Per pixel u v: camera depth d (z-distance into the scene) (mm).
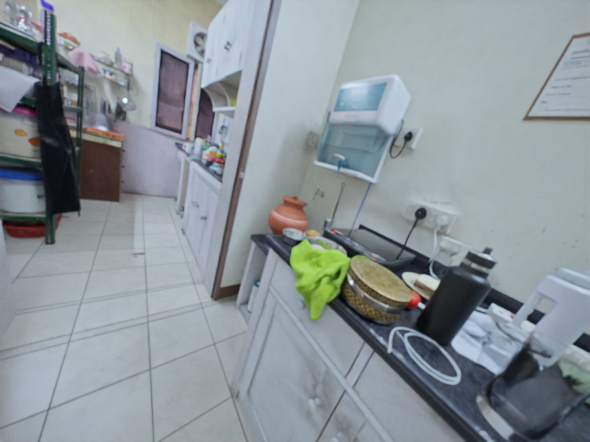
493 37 706
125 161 2604
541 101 612
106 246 1584
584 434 302
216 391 892
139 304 1185
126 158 2598
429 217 808
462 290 366
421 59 884
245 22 1273
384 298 376
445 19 820
